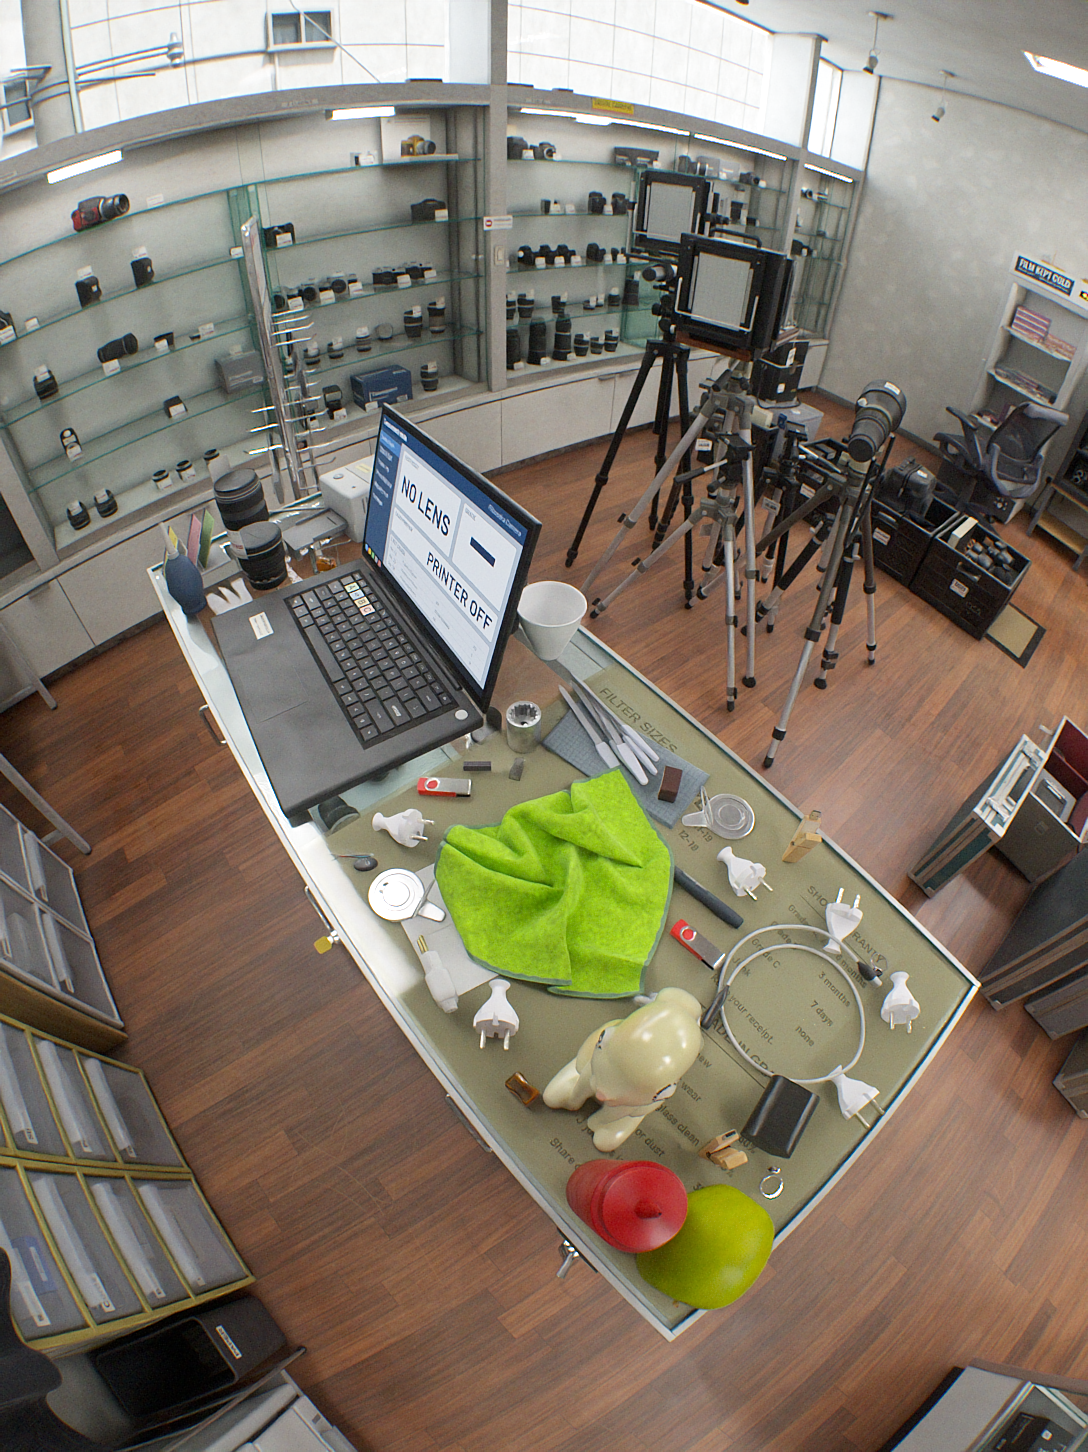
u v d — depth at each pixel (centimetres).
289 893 151.7
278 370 103.5
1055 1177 96.8
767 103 208.8
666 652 207.7
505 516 54.5
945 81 147.6
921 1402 66.8
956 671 208.1
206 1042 126.0
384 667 71.0
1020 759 136.8
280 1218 102.4
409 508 69.3
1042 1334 69.4
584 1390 80.5
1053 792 155.6
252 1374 74.3
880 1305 86.2
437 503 63.8
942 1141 109.4
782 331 138.3
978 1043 123.8
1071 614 240.8
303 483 130.4
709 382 190.1
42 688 180.7
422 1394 79.1
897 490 229.8
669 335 162.6
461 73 138.4
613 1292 95.2
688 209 122.5
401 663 71.4
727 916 53.6
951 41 103.8
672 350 164.6
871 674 204.7
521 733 63.3
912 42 122.4
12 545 175.4
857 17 117.0
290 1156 111.6
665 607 222.5
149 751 178.7
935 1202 100.1
